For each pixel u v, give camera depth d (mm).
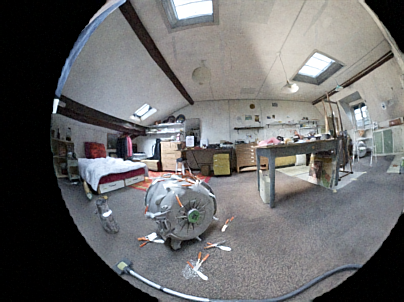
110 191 863
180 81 2534
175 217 500
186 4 767
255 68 2291
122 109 1919
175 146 3257
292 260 299
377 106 1419
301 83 2804
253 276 236
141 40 889
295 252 362
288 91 1769
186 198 602
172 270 207
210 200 761
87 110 859
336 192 961
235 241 587
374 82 1156
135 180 1600
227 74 2500
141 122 3010
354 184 909
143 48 1099
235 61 2045
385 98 977
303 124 4022
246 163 3141
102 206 279
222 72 2403
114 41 538
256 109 3984
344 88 2366
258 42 1518
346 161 1995
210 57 1863
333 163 1239
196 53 1693
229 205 1235
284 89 1745
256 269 292
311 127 3790
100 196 575
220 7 814
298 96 3720
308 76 2748
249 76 2618
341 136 1661
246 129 3865
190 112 3842
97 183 601
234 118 3895
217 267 317
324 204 826
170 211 487
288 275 185
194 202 650
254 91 3437
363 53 836
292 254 353
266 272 253
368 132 2114
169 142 3247
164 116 3649
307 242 414
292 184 1725
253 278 219
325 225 508
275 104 4049
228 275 253
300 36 1220
